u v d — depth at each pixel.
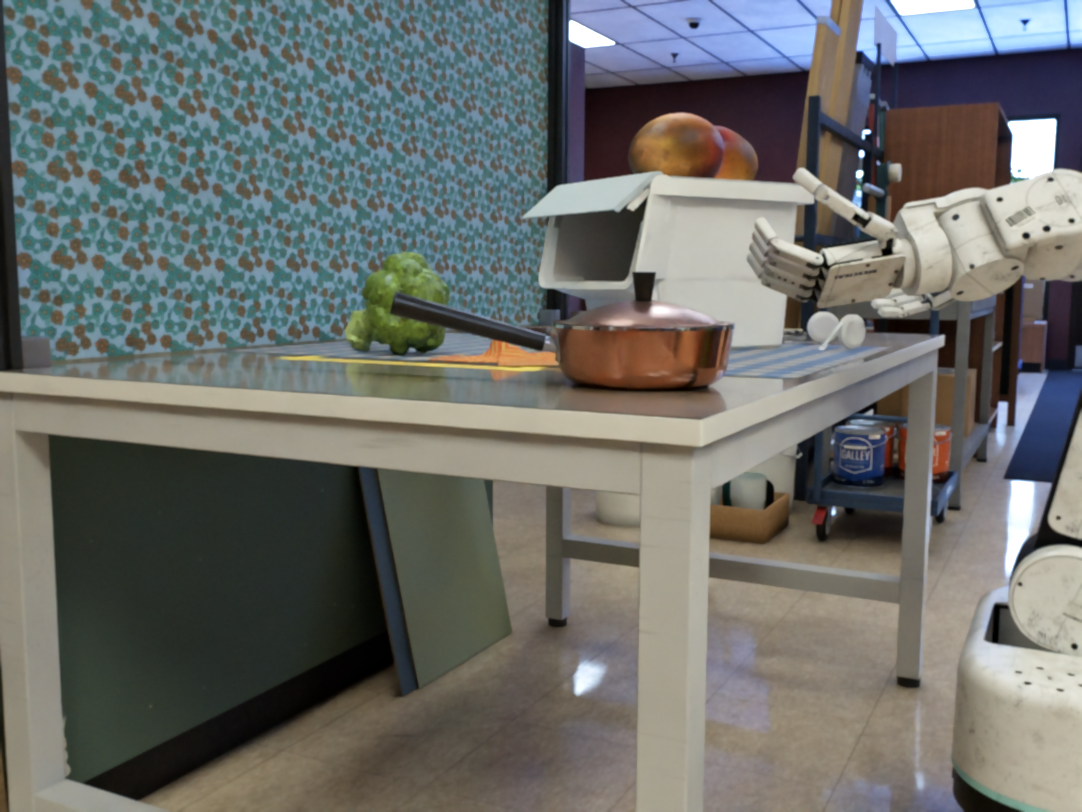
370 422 1.010
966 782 1.330
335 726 2.032
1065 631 1.355
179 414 1.122
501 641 2.510
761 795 1.770
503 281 2.362
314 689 2.134
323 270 1.811
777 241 1.120
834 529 3.657
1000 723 1.267
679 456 0.872
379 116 1.925
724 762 1.889
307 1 1.736
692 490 0.870
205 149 1.558
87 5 1.366
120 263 1.435
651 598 0.896
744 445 0.993
